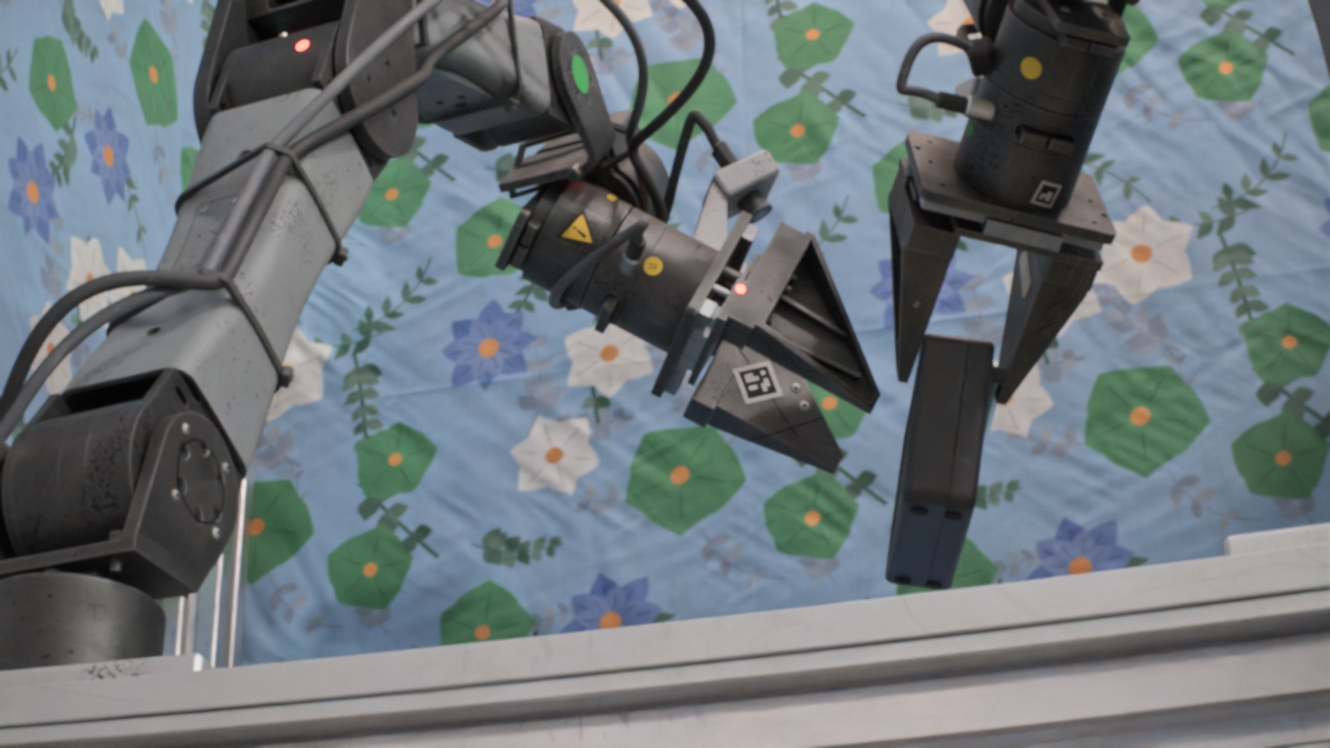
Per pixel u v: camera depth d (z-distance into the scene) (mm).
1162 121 1524
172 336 892
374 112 1022
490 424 1550
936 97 1188
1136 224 1494
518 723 645
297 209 969
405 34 1084
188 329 893
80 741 667
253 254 941
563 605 1476
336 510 1551
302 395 1600
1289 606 592
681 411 1518
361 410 1582
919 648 614
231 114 1023
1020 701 611
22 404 860
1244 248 1466
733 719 629
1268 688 594
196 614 1497
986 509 1431
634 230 1256
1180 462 1412
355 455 1567
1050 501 1423
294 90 1031
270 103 1017
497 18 1210
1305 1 1537
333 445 1575
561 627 1469
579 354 1557
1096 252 1222
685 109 1626
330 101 995
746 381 1350
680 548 1473
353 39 1033
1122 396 1442
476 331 1587
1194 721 604
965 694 616
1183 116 1521
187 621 1505
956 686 617
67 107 1468
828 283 1283
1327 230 1456
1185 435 1419
